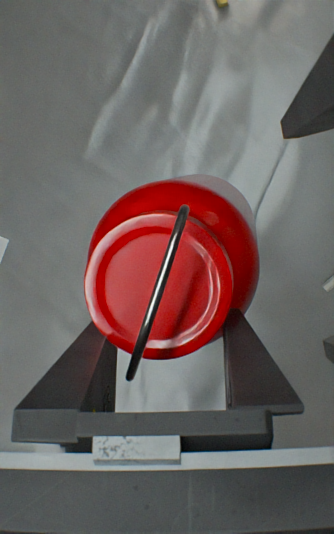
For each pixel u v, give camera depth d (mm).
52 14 655
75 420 195
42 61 655
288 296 619
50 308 651
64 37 653
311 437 615
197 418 189
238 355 234
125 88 643
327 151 615
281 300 620
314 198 617
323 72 194
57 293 650
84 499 182
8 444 656
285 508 178
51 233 652
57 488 184
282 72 622
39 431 194
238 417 189
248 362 228
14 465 189
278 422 619
